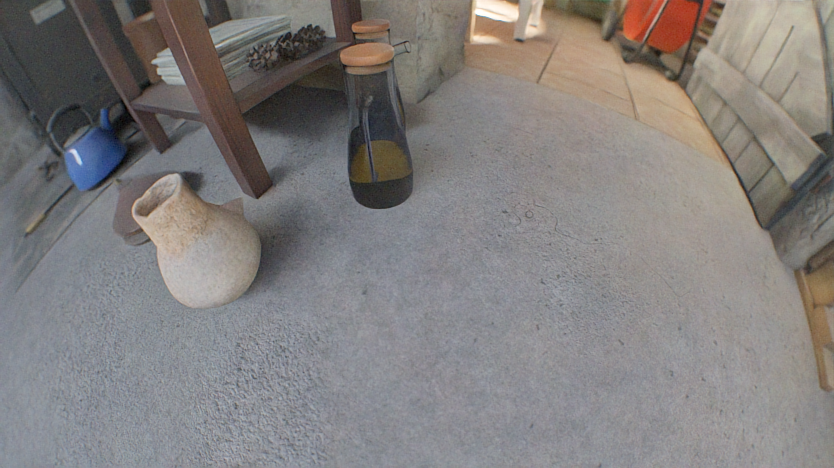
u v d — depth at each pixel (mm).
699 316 314
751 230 413
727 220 430
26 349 277
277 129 606
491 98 668
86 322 323
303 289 364
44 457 183
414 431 266
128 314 337
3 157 721
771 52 338
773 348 262
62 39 364
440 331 330
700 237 402
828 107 190
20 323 306
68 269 389
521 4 899
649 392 266
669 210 441
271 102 704
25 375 248
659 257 379
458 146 537
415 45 521
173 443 241
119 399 261
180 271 252
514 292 355
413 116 609
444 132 567
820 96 202
